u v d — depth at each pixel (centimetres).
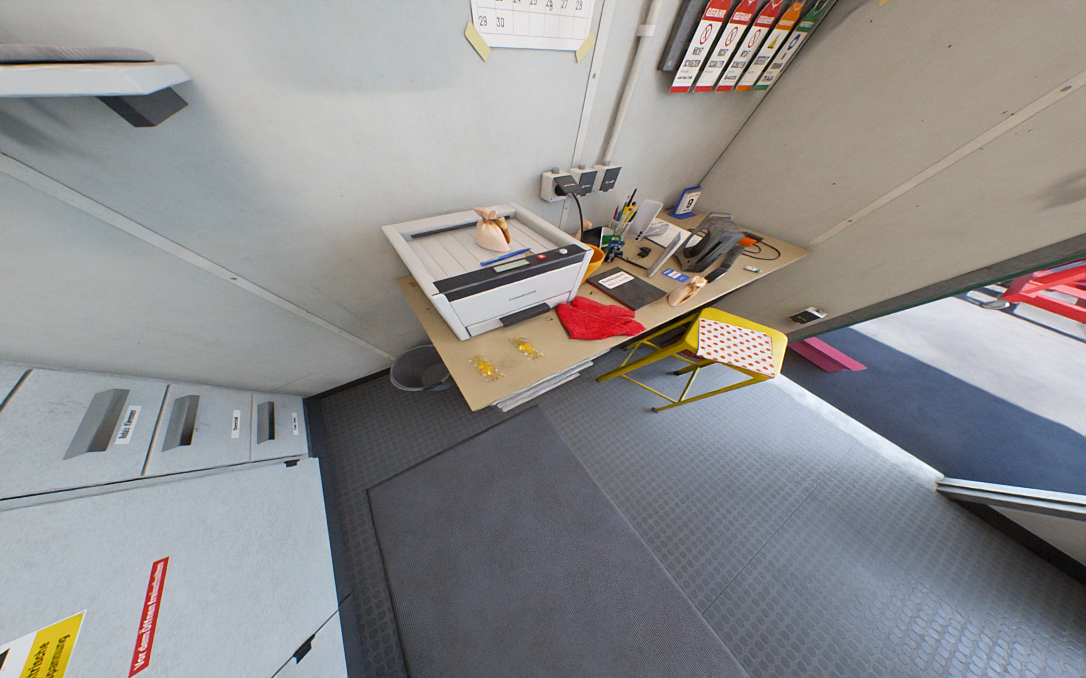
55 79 15.3
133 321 47.7
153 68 20.5
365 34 30.8
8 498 37.7
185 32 25.6
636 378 123.6
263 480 67.5
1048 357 137.4
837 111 64.2
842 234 75.6
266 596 53.5
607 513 85.9
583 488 90.9
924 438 105.8
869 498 90.6
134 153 30.7
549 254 42.5
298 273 54.5
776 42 55.3
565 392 117.6
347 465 95.0
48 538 36.3
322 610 61.0
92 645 34.4
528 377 47.8
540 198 67.4
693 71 52.3
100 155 29.7
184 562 46.3
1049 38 43.0
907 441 104.8
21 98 24.7
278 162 37.4
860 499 90.4
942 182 58.1
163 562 44.1
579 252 43.1
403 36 32.3
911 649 67.1
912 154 59.2
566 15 37.5
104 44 24.3
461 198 56.6
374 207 49.5
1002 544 82.4
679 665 64.4
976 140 52.4
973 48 48.0
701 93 61.3
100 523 41.0
